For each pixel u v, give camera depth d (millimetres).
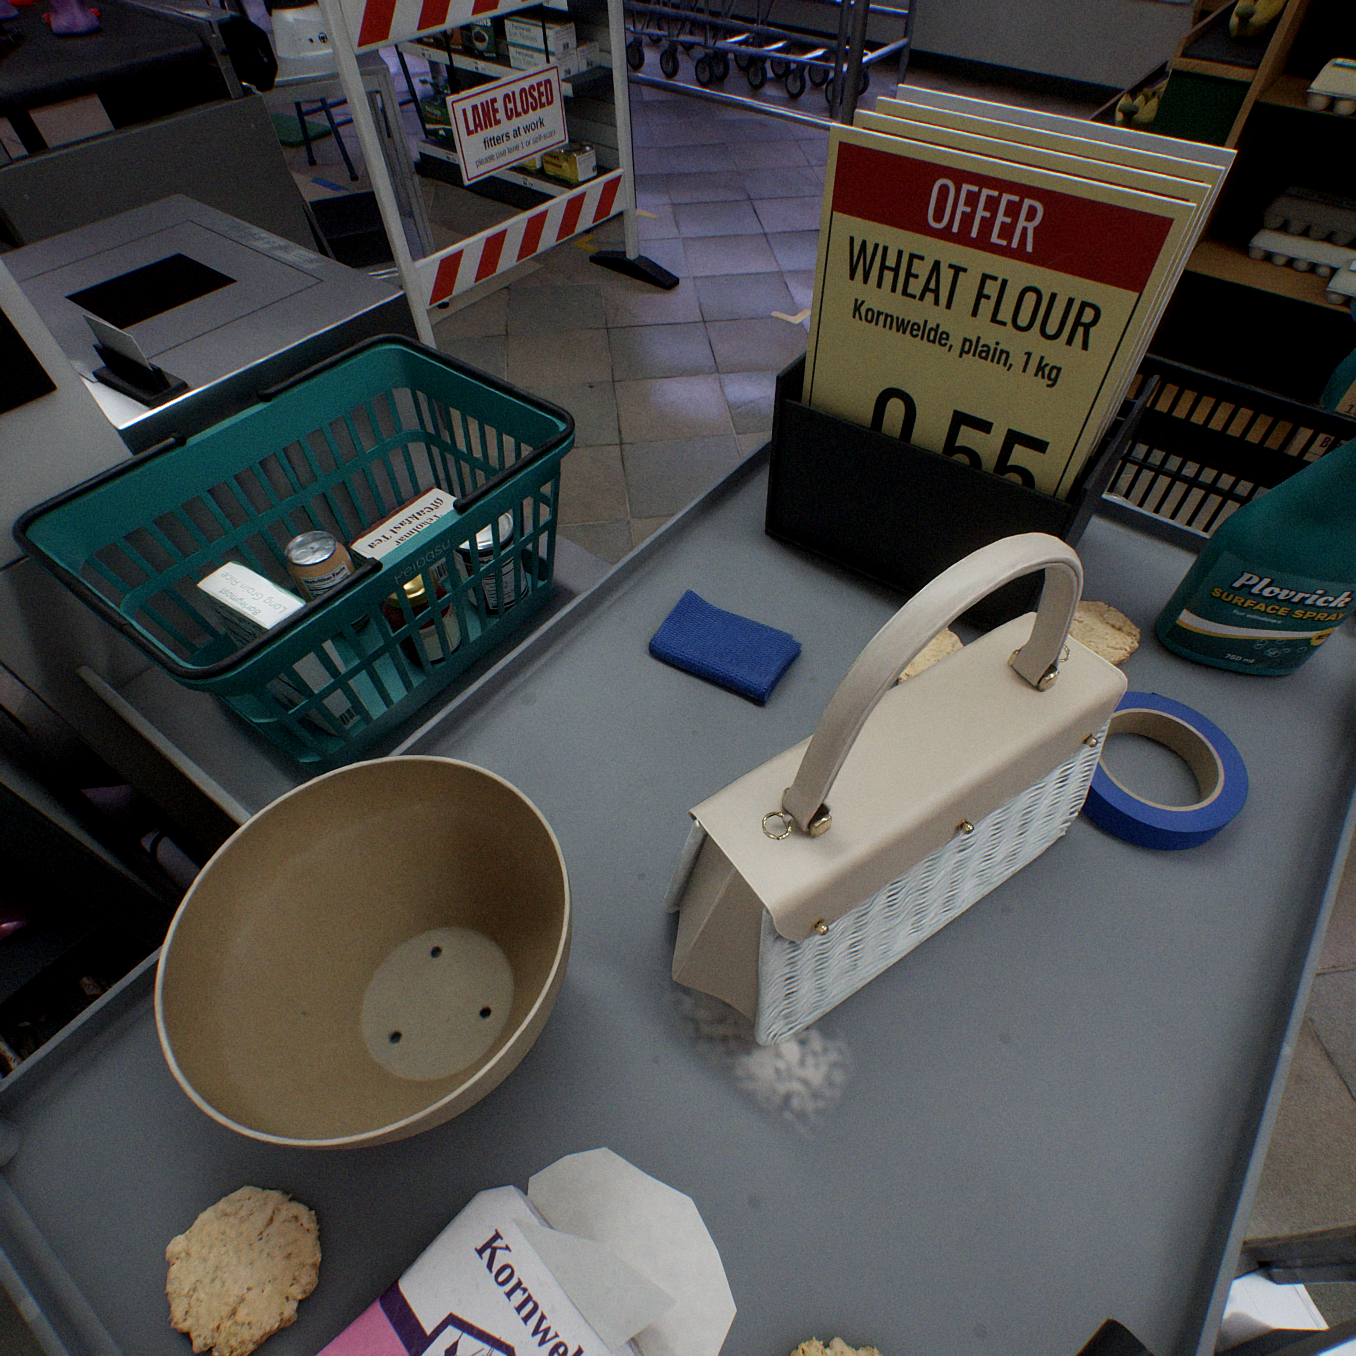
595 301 2755
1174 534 680
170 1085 424
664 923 480
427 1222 386
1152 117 1945
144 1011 447
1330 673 601
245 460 844
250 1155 404
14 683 1700
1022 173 426
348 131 3799
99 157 1644
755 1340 359
